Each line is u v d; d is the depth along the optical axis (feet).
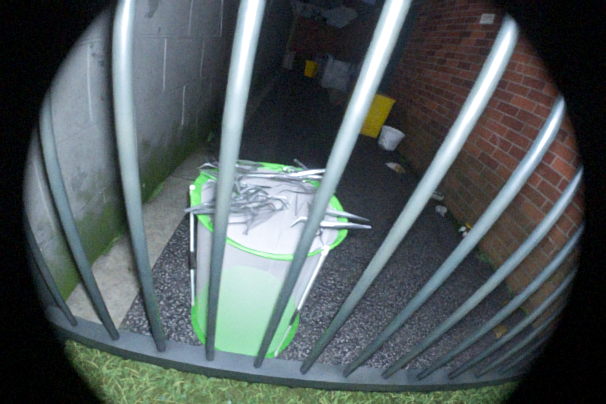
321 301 2.972
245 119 7.741
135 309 2.241
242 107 0.682
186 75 3.794
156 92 3.026
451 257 1.059
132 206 0.865
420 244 4.629
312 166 6.186
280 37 17.323
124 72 0.612
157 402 1.690
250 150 5.935
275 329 1.351
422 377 1.857
